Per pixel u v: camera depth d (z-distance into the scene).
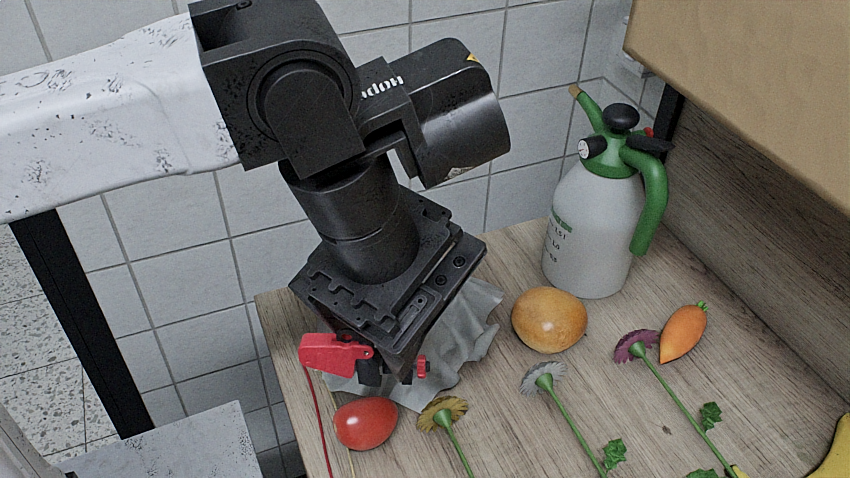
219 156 0.310
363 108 0.342
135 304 1.057
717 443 0.738
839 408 0.774
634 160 0.752
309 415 0.757
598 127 0.804
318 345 0.502
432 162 0.361
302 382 0.789
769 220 0.816
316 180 0.349
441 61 0.353
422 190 1.140
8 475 0.419
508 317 0.869
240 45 0.289
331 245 0.401
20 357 1.920
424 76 0.348
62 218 0.916
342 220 0.370
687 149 0.918
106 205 0.929
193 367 1.195
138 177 0.312
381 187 0.368
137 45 0.303
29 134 0.284
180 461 0.688
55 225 0.914
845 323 0.751
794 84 0.541
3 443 0.414
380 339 0.433
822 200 0.739
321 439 0.734
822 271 0.762
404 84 0.348
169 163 0.310
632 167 0.781
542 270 0.934
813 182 0.548
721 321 0.869
